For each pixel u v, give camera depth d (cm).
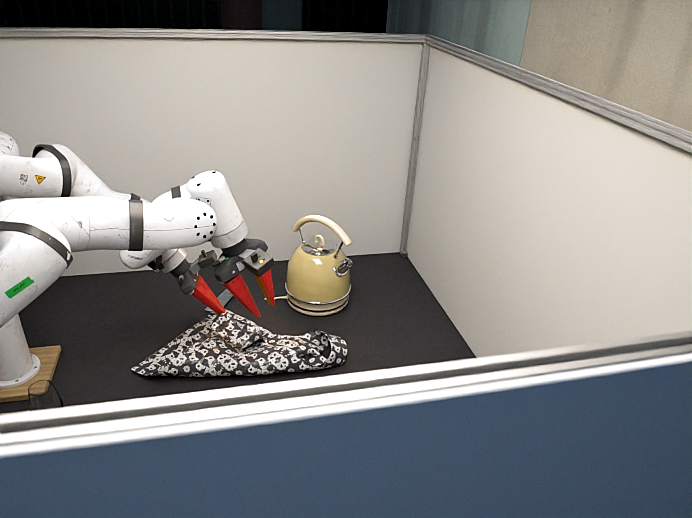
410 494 30.0
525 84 116.5
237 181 172.9
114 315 157.4
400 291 177.2
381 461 28.0
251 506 27.4
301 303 161.1
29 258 68.9
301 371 138.8
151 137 159.9
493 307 137.9
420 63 167.8
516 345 128.1
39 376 130.9
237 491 26.6
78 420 24.4
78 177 110.7
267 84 160.4
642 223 86.9
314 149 173.8
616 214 92.6
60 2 424.6
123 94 152.2
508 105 123.9
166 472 24.8
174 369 133.0
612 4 98.8
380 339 154.3
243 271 183.1
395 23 223.1
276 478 26.8
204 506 26.5
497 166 130.8
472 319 150.0
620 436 32.3
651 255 85.6
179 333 151.7
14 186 101.3
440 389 27.3
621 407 30.8
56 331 149.3
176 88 154.9
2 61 140.8
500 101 127.2
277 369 136.3
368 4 471.8
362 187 184.4
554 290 111.8
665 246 82.6
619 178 91.3
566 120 103.9
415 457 28.5
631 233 89.5
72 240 78.6
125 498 25.0
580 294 103.7
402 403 26.3
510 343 130.8
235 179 172.4
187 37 147.2
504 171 127.8
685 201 78.4
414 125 177.0
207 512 26.8
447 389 27.2
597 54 103.9
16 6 419.2
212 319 154.1
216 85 157.1
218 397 25.9
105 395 129.1
